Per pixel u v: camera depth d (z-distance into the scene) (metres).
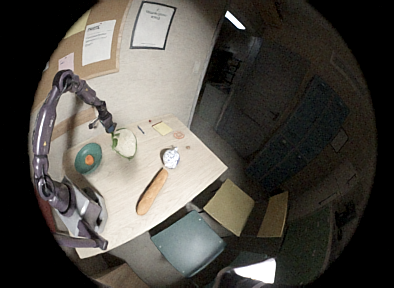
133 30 0.265
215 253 0.461
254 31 0.765
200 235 0.546
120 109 0.600
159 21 0.312
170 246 0.438
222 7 0.369
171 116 0.917
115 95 0.503
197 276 0.478
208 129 2.255
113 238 0.206
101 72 0.317
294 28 0.438
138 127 0.687
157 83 0.692
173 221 0.895
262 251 0.749
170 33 0.435
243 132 1.783
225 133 2.060
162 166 0.552
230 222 0.659
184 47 0.592
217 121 2.147
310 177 1.123
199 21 0.446
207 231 0.577
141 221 0.321
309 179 1.142
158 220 0.353
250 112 1.554
